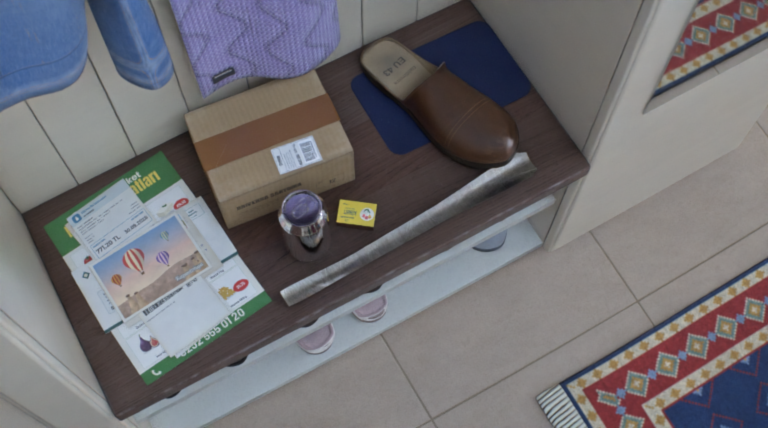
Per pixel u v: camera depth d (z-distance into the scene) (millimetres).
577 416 1801
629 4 1157
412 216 1452
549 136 1501
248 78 1472
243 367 1583
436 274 1823
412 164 1484
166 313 1394
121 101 1350
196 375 1365
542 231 1819
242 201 1381
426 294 1809
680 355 1843
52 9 882
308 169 1378
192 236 1439
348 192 1467
